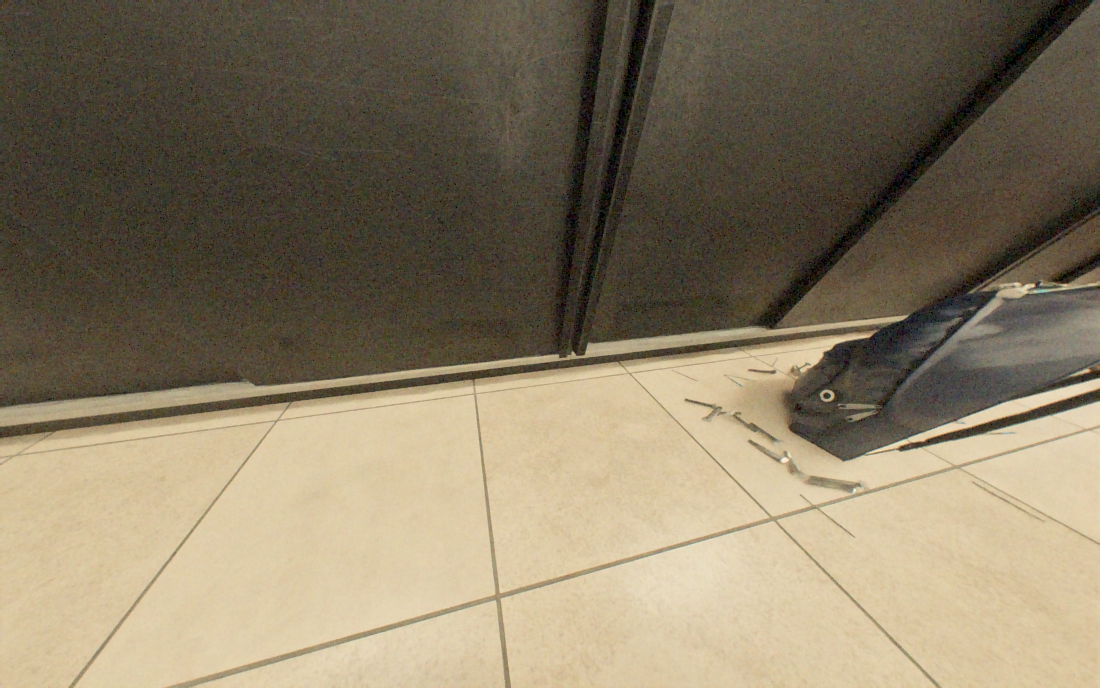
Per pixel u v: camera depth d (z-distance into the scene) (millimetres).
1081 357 266
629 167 304
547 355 568
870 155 407
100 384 430
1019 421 319
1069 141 434
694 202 405
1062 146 438
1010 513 382
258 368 440
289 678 247
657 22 224
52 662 255
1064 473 438
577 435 500
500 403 574
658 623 281
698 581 312
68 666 253
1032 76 344
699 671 253
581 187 332
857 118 362
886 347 369
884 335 394
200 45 200
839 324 734
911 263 597
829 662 258
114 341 382
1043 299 304
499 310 453
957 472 438
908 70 332
